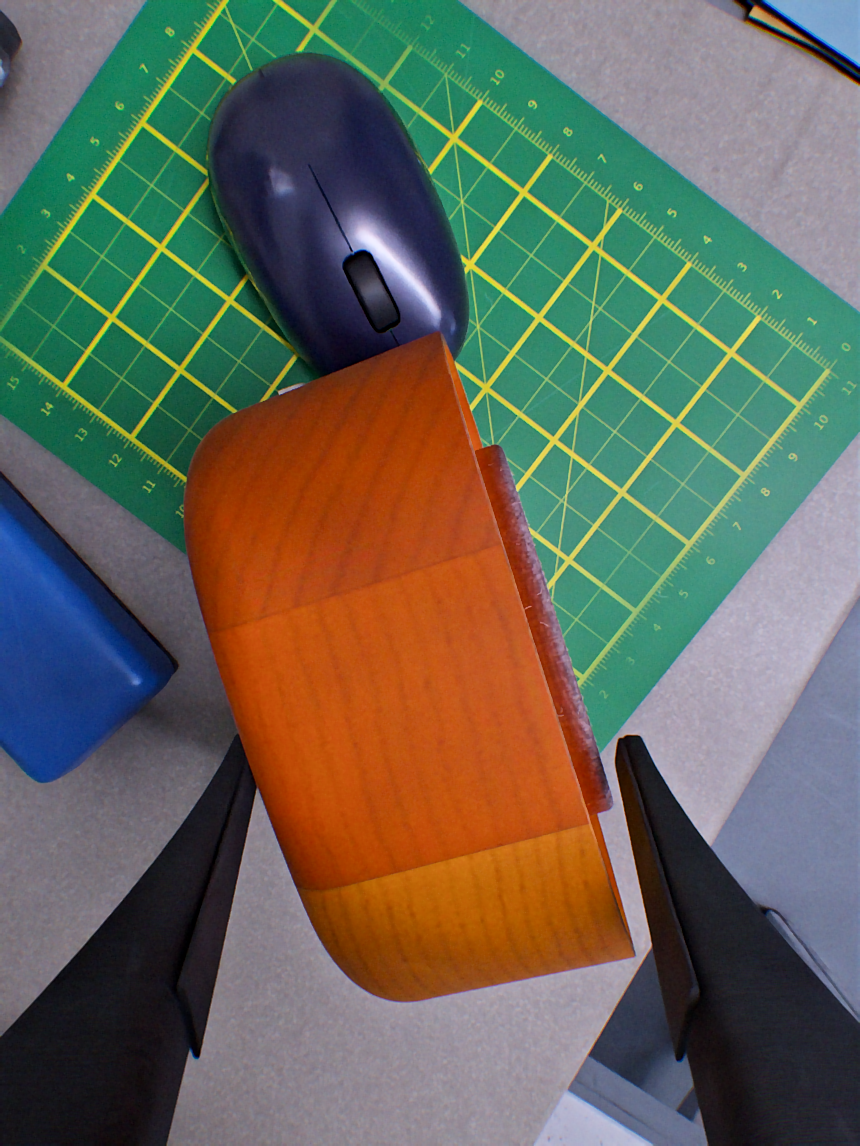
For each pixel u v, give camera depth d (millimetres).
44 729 252
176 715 281
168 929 129
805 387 263
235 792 158
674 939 130
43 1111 105
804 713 1151
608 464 267
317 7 261
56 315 271
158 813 284
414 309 241
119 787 284
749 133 261
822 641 271
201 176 266
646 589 270
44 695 251
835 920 1170
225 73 263
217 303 268
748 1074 110
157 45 263
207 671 280
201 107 264
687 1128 505
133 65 264
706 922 130
